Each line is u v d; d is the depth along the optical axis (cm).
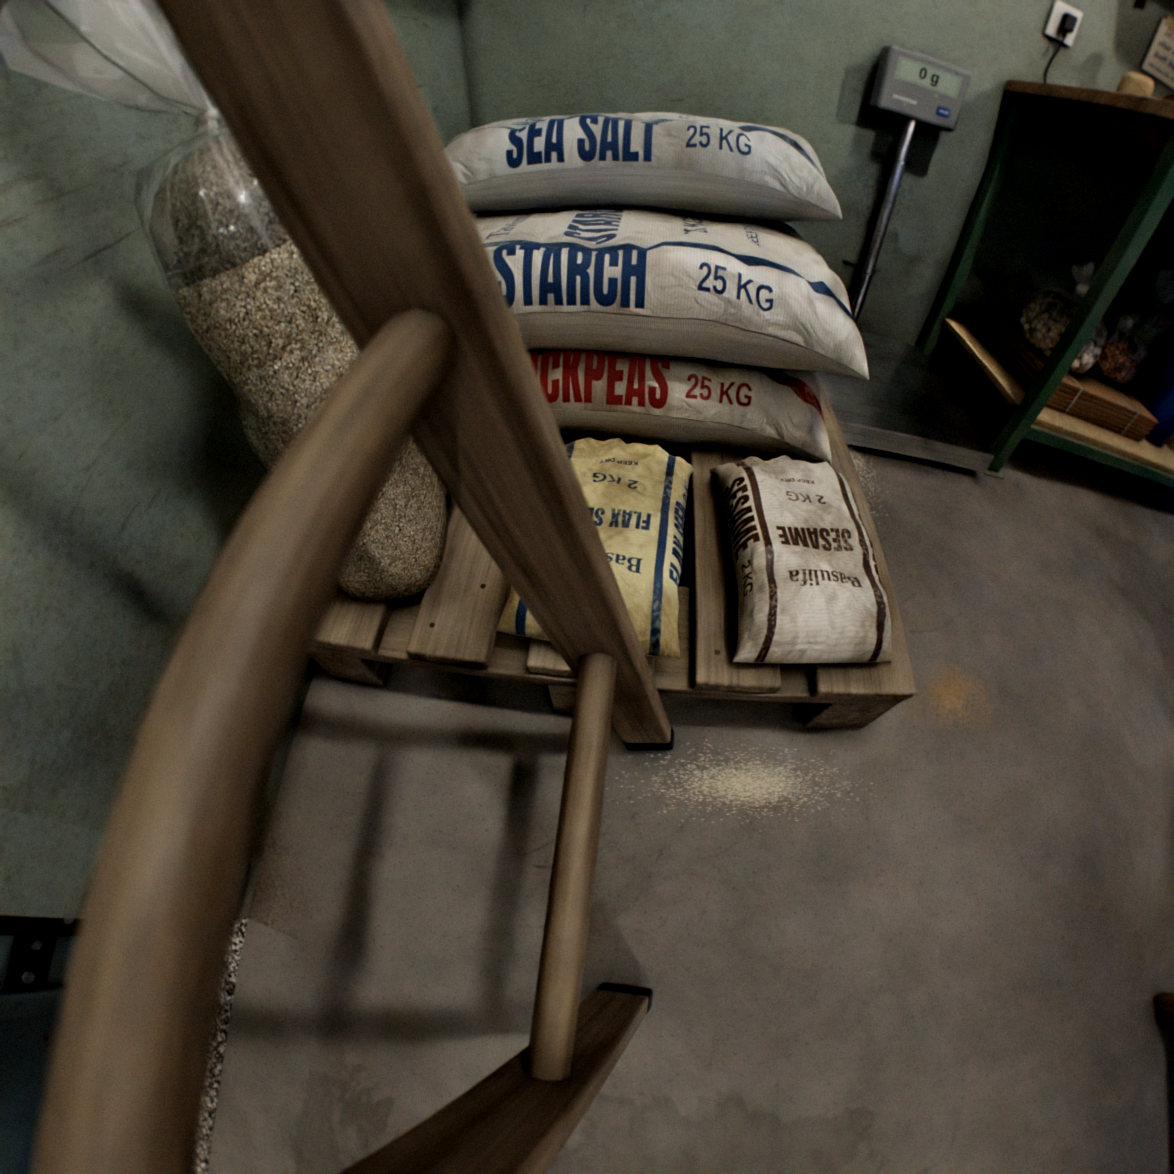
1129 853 40.8
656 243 48.4
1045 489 88.3
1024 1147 21.2
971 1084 28.7
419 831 53.5
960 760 55.0
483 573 58.1
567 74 73.5
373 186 10.5
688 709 62.6
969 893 43.9
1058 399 77.0
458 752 59.6
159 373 31.8
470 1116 13.8
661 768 58.2
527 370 17.7
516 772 58.2
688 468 61.0
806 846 51.1
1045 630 66.0
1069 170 59.4
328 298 13.9
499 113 82.5
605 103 79.3
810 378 61.2
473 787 57.0
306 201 10.6
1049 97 41.9
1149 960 30.3
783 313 47.2
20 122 10.8
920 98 57.5
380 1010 39.7
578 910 25.6
